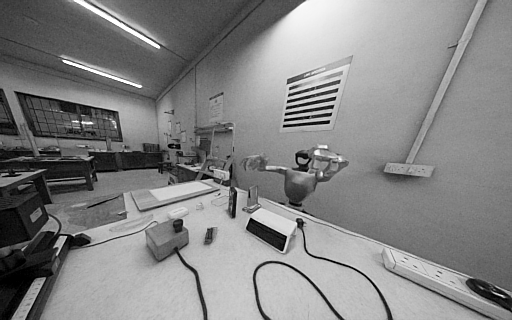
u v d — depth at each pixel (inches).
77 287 8.99
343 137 35.28
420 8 24.52
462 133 23.16
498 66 20.35
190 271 10.64
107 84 133.59
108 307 8.01
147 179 118.18
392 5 26.75
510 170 20.71
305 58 39.34
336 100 35.22
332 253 13.56
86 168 79.64
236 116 64.23
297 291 9.62
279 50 44.69
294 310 8.45
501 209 21.60
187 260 11.65
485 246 23.00
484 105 21.49
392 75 27.93
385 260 12.46
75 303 8.10
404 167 27.29
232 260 11.95
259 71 51.47
